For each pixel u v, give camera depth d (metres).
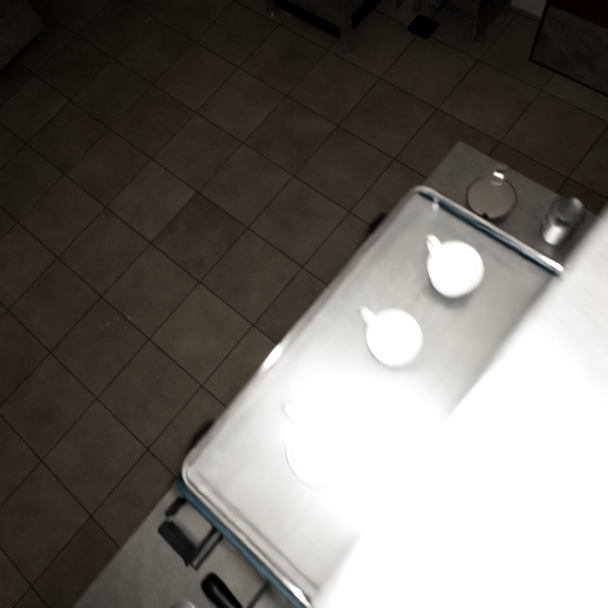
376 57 2.422
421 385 0.626
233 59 2.555
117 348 2.149
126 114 2.549
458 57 2.350
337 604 0.245
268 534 0.599
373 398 0.630
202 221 2.282
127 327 2.173
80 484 1.989
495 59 2.316
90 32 2.772
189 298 2.171
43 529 1.955
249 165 2.339
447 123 2.248
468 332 0.638
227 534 0.605
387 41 2.442
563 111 2.179
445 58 2.360
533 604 0.233
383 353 0.636
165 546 1.023
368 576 0.247
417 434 0.609
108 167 2.461
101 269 2.284
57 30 2.817
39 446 2.064
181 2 2.739
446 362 0.631
